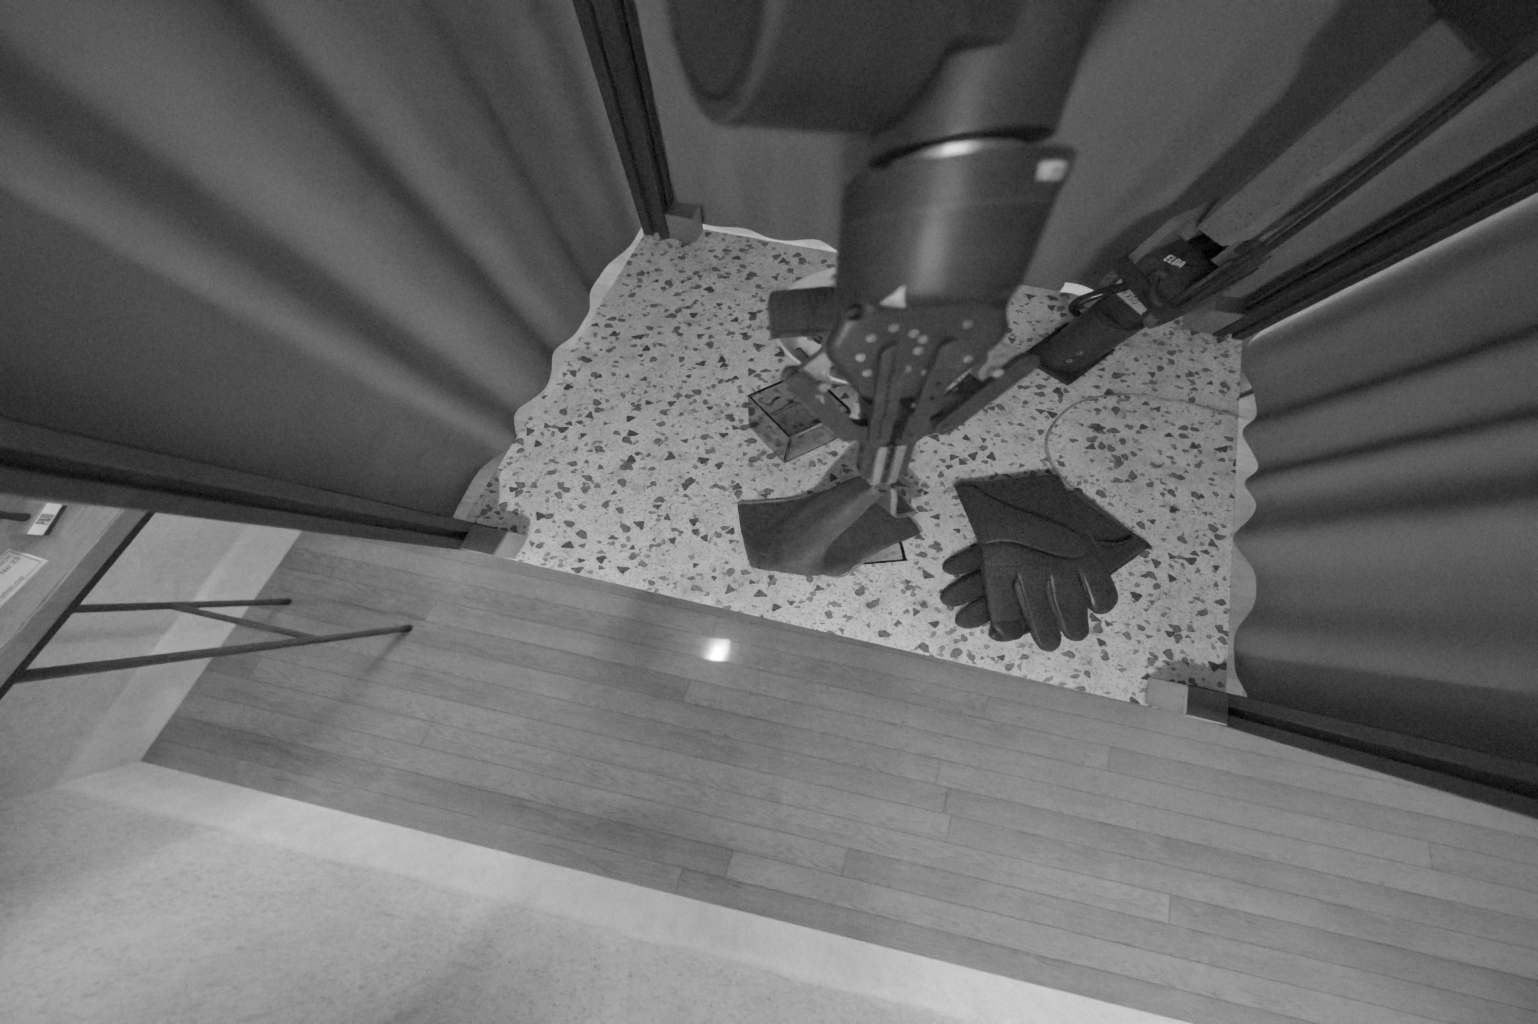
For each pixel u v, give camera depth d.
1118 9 0.294
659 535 0.417
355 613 1.145
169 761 1.035
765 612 0.395
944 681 1.102
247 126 0.196
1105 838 0.999
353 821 0.982
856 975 0.848
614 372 0.474
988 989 0.880
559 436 0.449
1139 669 0.382
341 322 0.260
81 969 0.607
